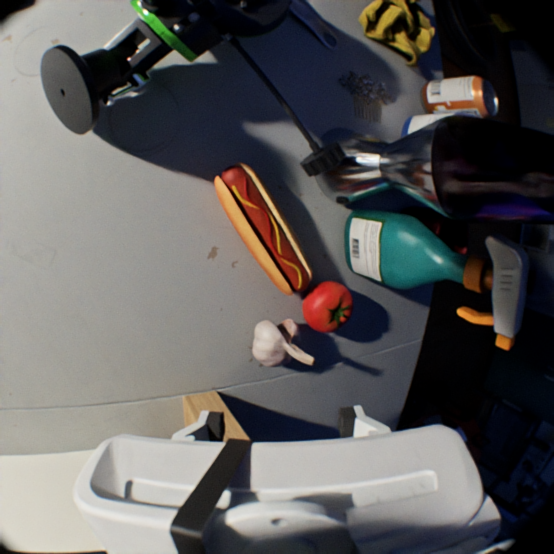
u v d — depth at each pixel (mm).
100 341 292
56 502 222
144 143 264
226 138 296
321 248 377
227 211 294
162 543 95
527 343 2354
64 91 179
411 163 233
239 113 294
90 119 184
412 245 299
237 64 277
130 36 183
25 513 193
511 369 2511
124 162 261
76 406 296
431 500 100
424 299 499
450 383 2527
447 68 1598
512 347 2520
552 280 2411
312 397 437
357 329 439
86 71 153
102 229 269
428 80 394
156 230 291
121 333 300
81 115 186
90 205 258
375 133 371
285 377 404
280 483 129
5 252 230
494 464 2889
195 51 193
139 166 268
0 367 246
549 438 2226
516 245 210
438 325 2122
